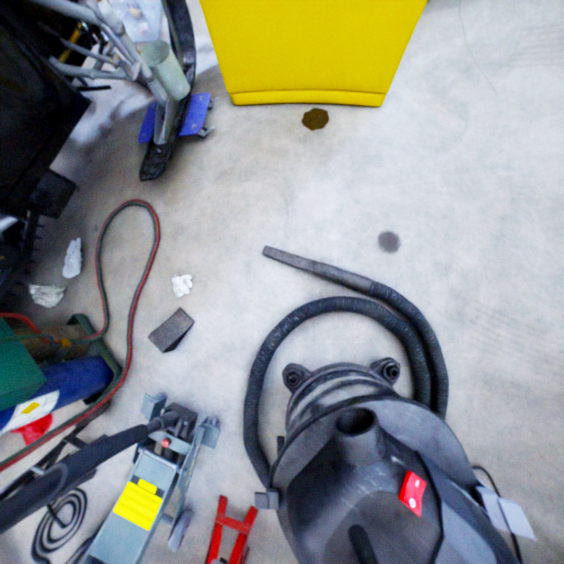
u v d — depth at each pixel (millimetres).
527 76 900
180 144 1005
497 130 871
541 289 744
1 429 491
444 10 1006
